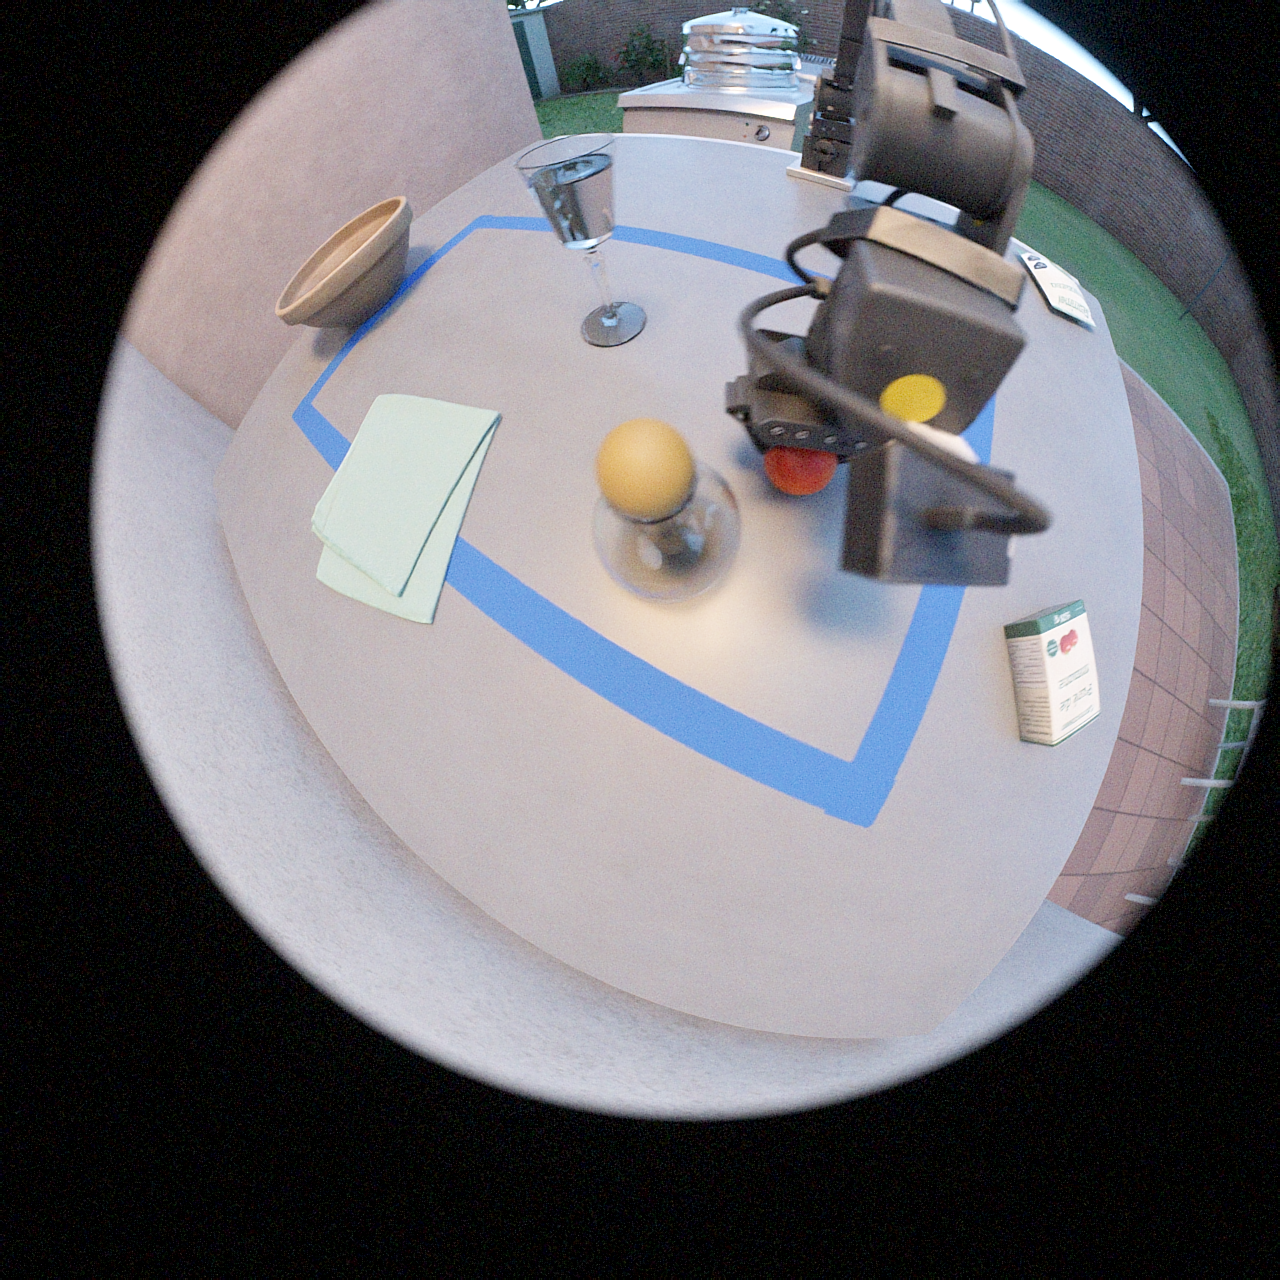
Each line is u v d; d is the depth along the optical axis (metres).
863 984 0.141
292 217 0.641
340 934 0.083
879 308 0.098
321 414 0.378
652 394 0.340
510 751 0.238
